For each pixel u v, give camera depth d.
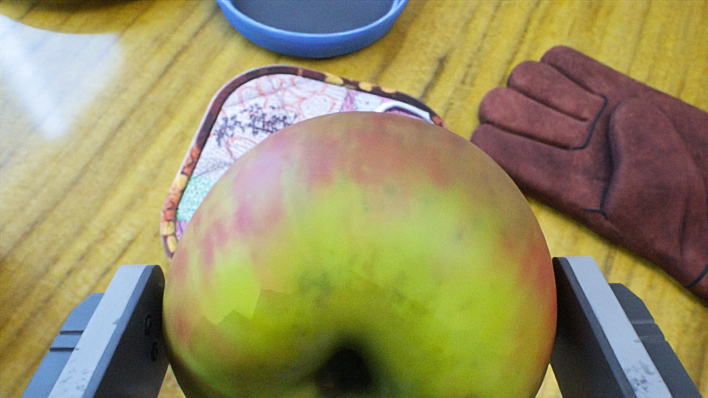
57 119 0.466
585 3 0.571
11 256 0.412
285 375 0.098
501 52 0.534
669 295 0.437
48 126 0.462
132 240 0.424
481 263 0.094
